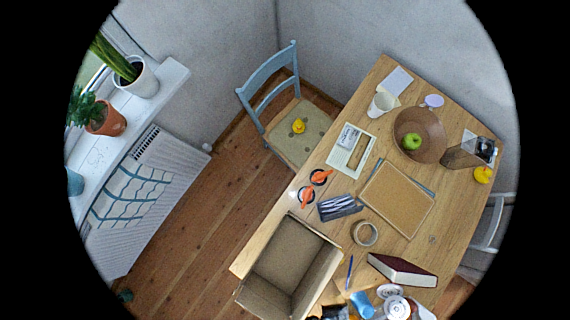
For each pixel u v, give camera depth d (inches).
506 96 26.77
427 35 29.45
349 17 36.17
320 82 61.55
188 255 55.49
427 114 32.48
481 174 30.65
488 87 28.60
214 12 32.04
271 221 30.38
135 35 23.13
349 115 34.37
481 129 34.12
